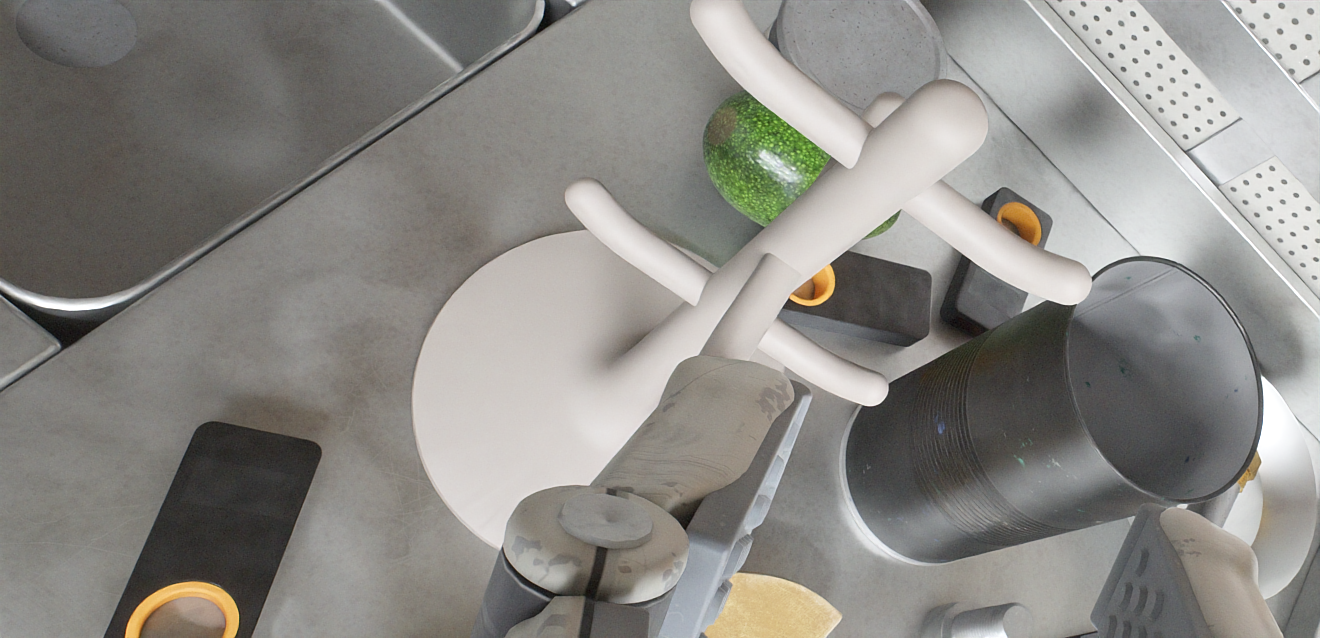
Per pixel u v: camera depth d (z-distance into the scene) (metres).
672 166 0.572
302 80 0.600
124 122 0.548
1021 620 0.529
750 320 0.338
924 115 0.281
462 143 0.516
